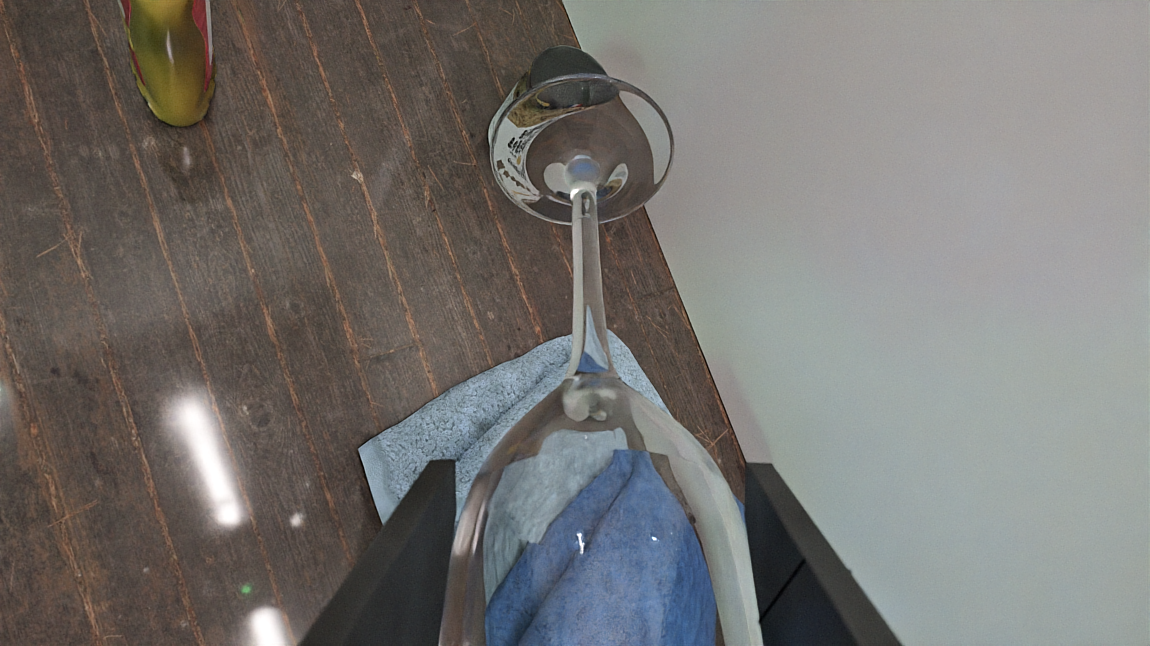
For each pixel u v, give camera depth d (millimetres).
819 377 375
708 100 387
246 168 364
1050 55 241
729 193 393
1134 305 240
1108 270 244
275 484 334
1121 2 220
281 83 383
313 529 337
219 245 350
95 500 304
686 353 451
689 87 396
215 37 374
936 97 279
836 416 372
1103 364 254
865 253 328
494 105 436
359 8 414
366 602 77
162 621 303
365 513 348
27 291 312
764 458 432
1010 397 288
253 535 325
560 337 404
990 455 303
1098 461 265
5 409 298
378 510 335
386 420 363
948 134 279
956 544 330
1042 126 249
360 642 74
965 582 332
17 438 297
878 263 324
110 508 305
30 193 321
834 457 382
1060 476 279
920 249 304
